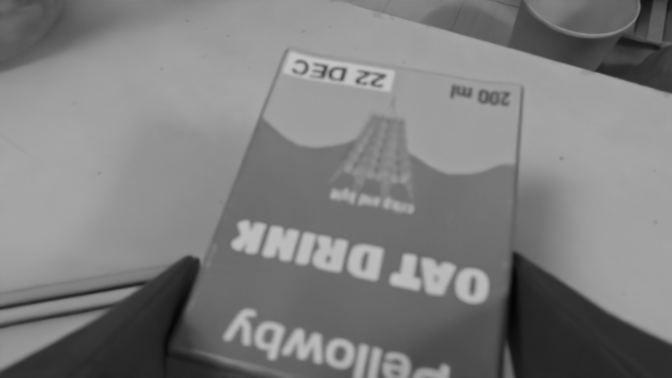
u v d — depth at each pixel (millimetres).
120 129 170
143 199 155
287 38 191
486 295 80
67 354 61
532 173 157
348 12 198
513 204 88
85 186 158
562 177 156
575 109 170
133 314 71
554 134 165
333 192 90
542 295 77
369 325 78
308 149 95
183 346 77
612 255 142
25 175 161
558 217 149
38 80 183
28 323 136
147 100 176
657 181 155
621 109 170
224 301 81
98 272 143
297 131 97
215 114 172
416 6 1257
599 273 139
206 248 146
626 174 156
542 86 176
